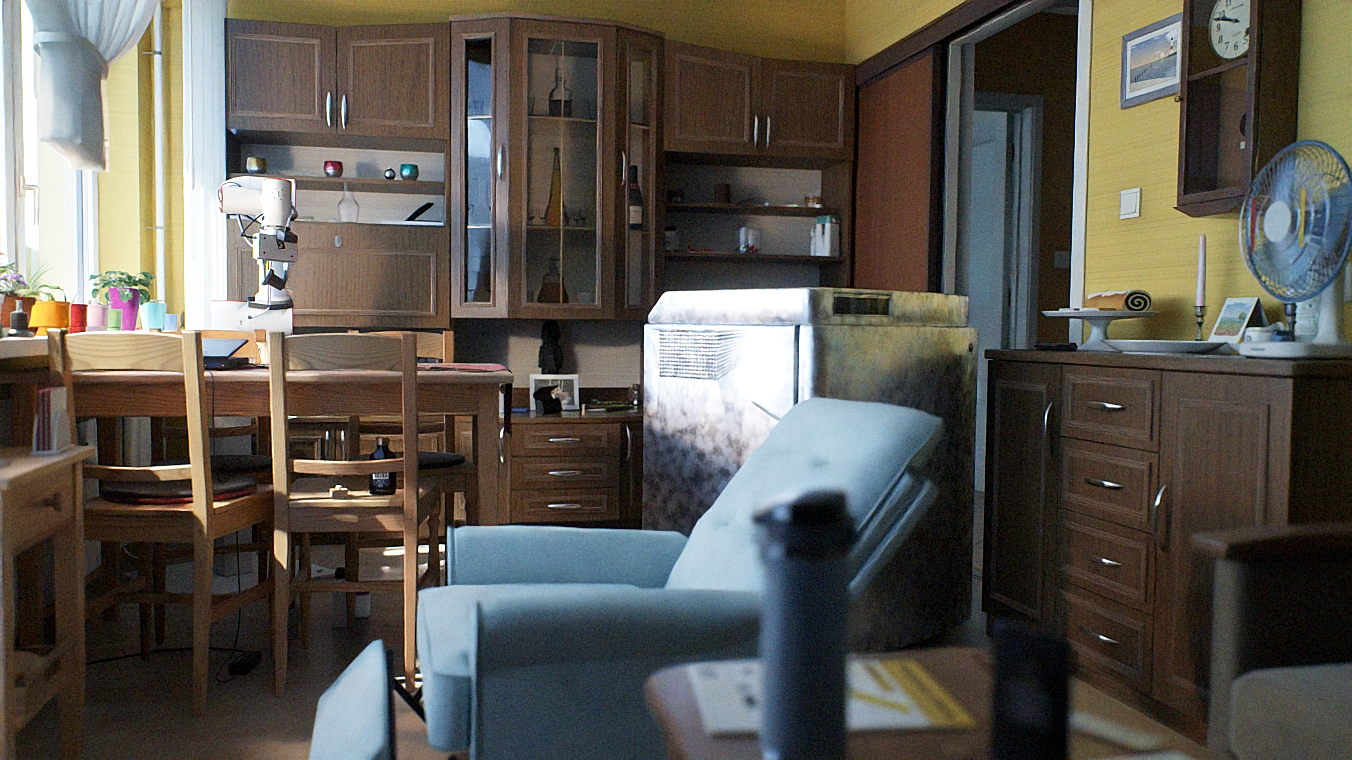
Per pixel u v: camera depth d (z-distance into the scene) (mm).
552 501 4232
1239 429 2078
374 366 2452
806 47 5054
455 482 3108
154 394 2513
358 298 4283
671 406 2940
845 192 4799
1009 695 980
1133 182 3043
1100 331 2854
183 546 4123
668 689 1185
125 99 4185
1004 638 983
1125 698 2488
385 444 2581
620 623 1592
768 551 959
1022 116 5431
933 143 4069
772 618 954
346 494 2561
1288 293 2392
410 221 4327
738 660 1668
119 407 2498
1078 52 3282
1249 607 1452
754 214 4998
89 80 2412
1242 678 1407
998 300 5566
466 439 4234
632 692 1625
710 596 1673
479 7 4694
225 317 3549
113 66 4169
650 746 1637
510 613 1543
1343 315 2352
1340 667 1407
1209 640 2157
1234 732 1407
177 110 4431
